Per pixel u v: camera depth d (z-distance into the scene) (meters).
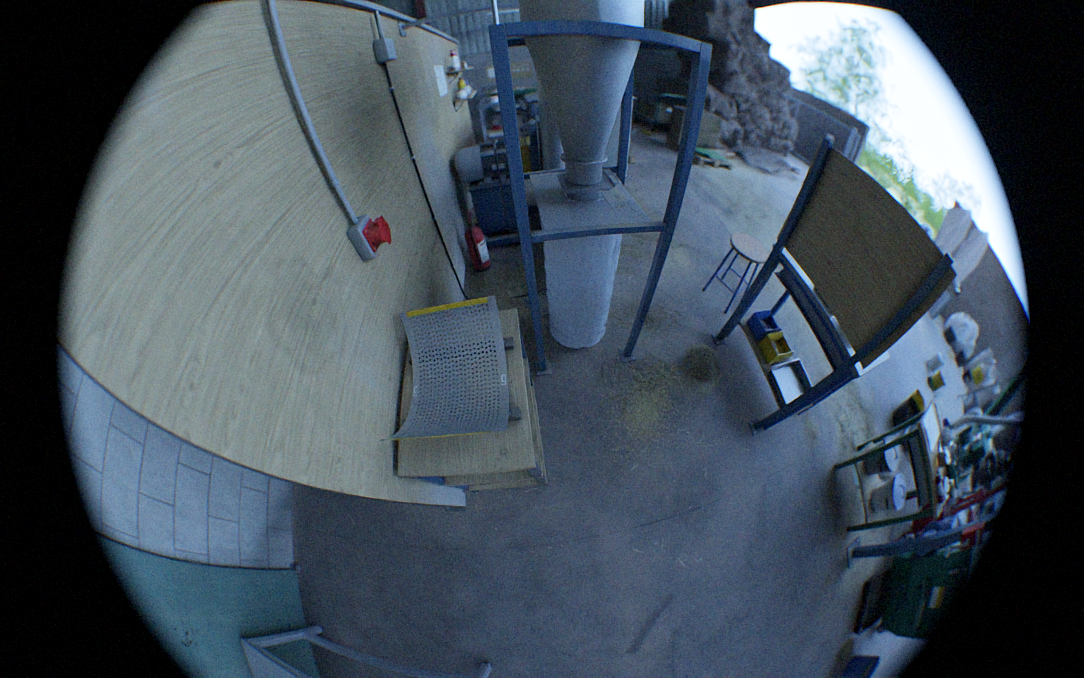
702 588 0.964
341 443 0.533
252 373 0.308
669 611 0.923
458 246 2.050
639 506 1.286
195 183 0.134
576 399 1.654
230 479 0.809
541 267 2.288
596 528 1.246
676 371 1.694
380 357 0.800
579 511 1.304
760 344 1.513
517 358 0.906
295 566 0.984
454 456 0.743
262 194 0.305
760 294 2.014
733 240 1.588
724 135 3.944
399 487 0.742
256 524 0.874
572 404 1.639
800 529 0.994
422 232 1.283
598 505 1.313
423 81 1.172
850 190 0.517
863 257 0.561
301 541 1.130
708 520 1.181
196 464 0.583
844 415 1.315
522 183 0.743
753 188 3.247
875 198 0.406
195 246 0.170
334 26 0.279
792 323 1.824
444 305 0.840
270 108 0.239
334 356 0.569
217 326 0.233
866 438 1.155
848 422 1.276
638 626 0.900
